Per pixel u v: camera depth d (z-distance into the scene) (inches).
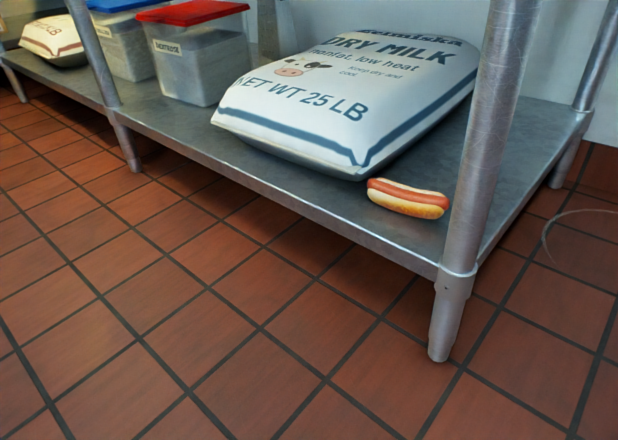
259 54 48.09
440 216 22.72
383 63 31.16
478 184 16.66
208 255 33.86
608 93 34.13
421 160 29.01
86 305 30.20
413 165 28.53
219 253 33.97
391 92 26.53
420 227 23.09
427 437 21.31
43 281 32.57
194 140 33.87
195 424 22.60
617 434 20.91
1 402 24.42
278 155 30.25
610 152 35.88
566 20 33.65
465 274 19.80
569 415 21.78
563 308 27.36
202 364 25.63
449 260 19.73
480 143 15.67
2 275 33.45
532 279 29.57
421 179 27.04
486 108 14.84
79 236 36.99
